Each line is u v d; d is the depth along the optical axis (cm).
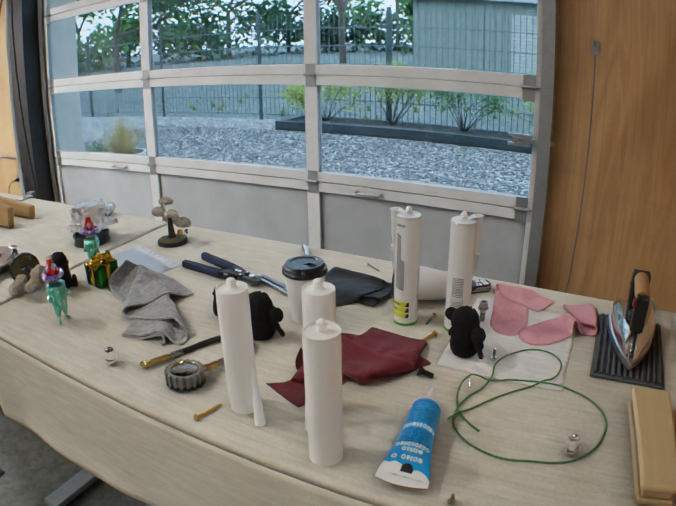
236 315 81.9
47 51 389.6
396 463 74.1
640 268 258.1
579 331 111.3
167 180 375.4
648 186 242.8
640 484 64.8
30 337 109.3
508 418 86.5
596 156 250.4
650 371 94.5
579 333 110.6
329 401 73.1
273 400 92.6
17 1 362.7
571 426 83.2
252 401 88.5
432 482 73.9
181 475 90.8
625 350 96.4
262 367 101.9
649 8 211.9
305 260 116.0
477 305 123.4
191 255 152.6
